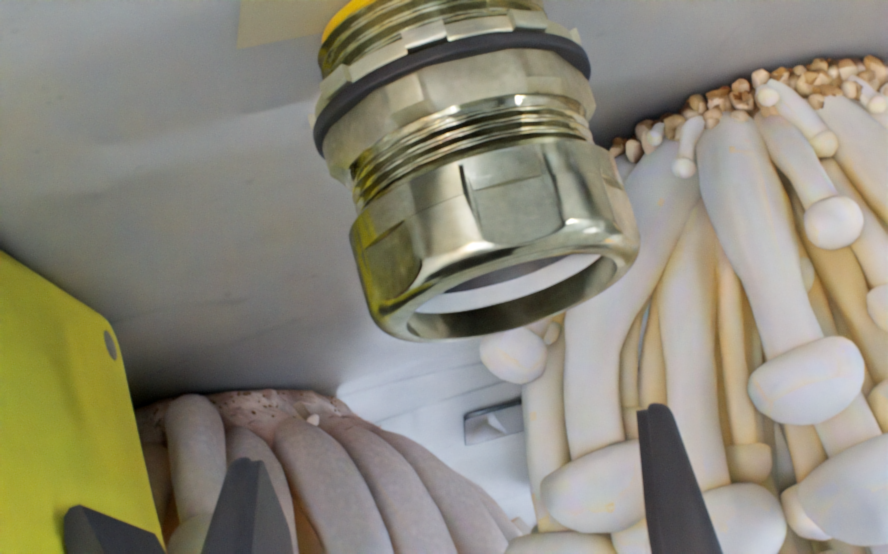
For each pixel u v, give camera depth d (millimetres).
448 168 215
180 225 281
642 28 260
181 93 240
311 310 333
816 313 265
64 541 249
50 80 227
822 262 273
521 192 214
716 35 269
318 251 307
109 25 219
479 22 220
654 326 288
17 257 275
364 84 220
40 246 274
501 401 427
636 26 259
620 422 272
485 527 364
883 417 255
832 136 274
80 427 272
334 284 324
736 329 279
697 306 276
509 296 239
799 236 279
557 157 217
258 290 316
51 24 215
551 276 238
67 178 255
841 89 283
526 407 292
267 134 259
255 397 360
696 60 276
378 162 222
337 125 226
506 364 273
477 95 218
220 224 285
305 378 370
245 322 329
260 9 224
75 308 287
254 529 183
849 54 290
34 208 261
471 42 218
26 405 253
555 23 227
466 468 480
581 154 219
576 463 264
